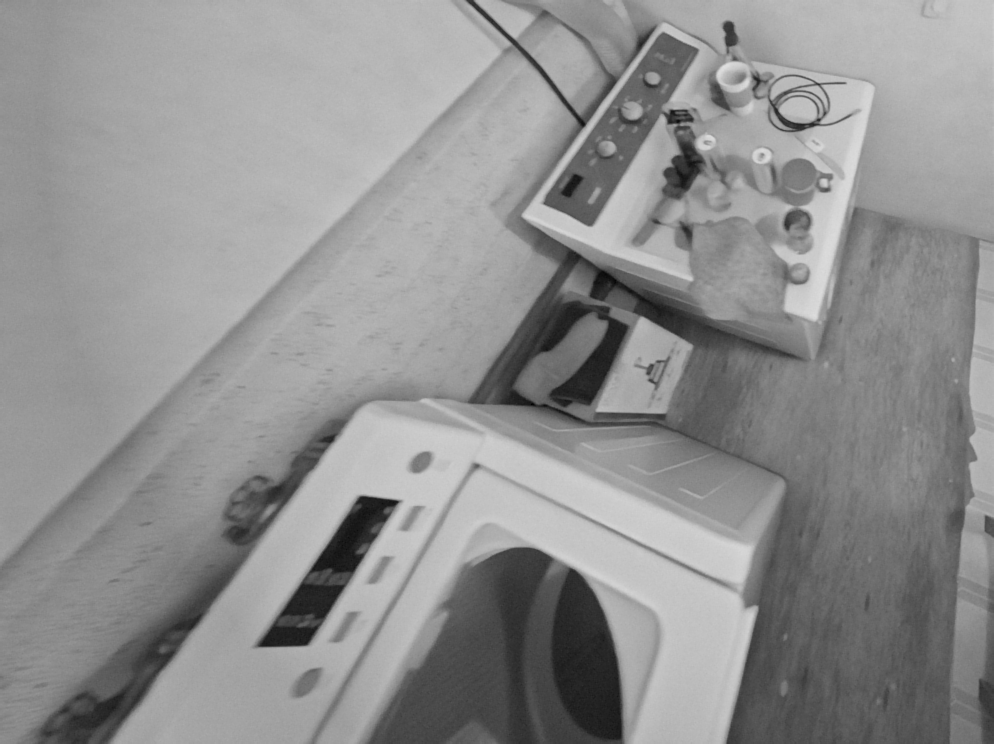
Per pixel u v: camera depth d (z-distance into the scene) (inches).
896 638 47.03
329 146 29.65
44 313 20.44
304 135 28.25
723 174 41.36
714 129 46.00
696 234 37.58
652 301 62.69
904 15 40.30
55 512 21.73
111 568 22.04
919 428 58.00
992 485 53.95
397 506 25.54
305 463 27.70
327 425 30.10
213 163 24.64
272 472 27.73
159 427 23.76
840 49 46.57
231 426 25.38
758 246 36.46
